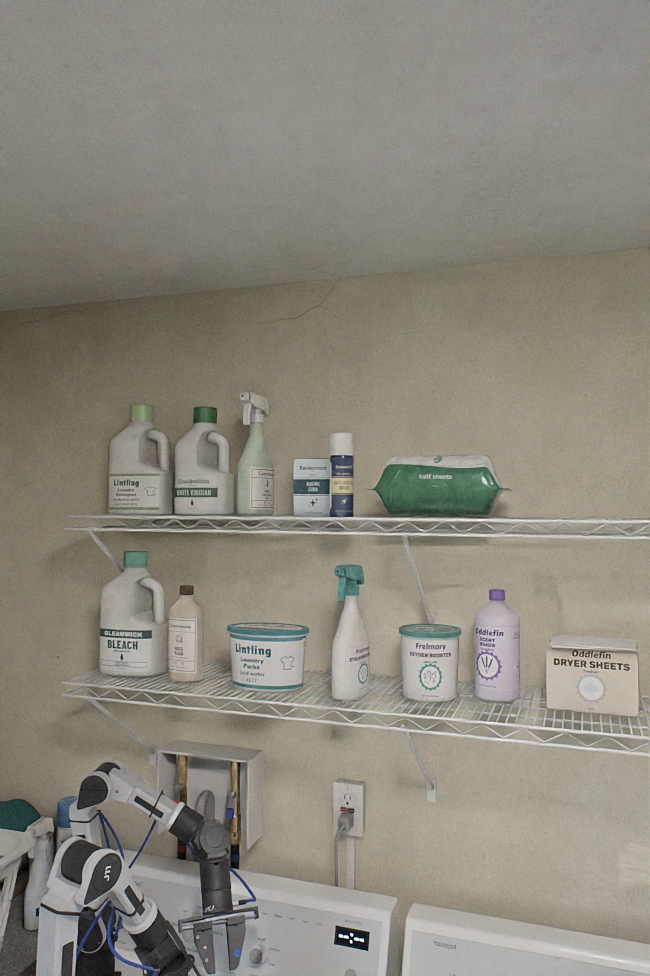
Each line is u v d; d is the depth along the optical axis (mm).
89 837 1500
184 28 851
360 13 824
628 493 1552
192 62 916
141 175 1229
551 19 833
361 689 1495
